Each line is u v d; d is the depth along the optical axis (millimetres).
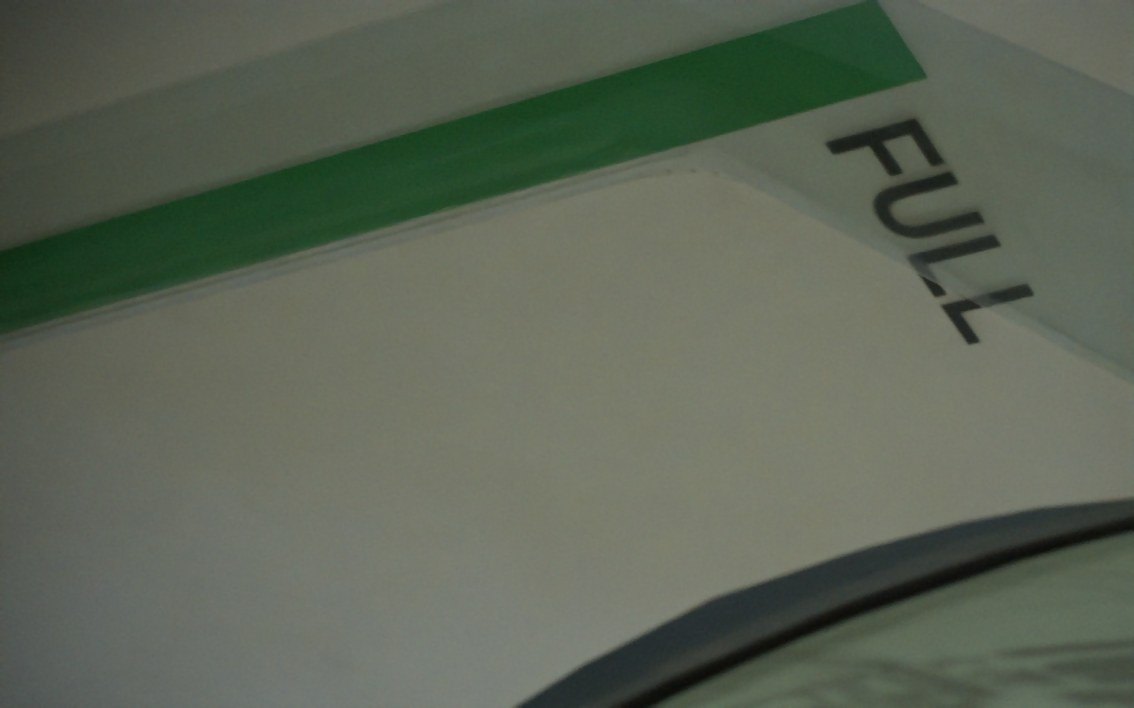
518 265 198
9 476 220
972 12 178
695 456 212
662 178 191
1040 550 54
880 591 53
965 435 208
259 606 230
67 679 240
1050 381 203
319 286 201
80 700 242
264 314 204
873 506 215
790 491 214
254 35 184
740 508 216
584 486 215
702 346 203
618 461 213
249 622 232
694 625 55
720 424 209
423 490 217
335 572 226
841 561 56
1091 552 53
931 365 202
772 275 197
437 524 220
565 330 203
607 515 218
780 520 217
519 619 229
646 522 218
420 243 197
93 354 208
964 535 55
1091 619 51
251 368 208
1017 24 178
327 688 238
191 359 208
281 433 213
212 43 184
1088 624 51
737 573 222
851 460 211
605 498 216
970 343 200
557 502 217
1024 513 56
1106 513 55
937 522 215
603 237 195
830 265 196
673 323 201
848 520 216
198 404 212
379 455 215
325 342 205
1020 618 51
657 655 53
